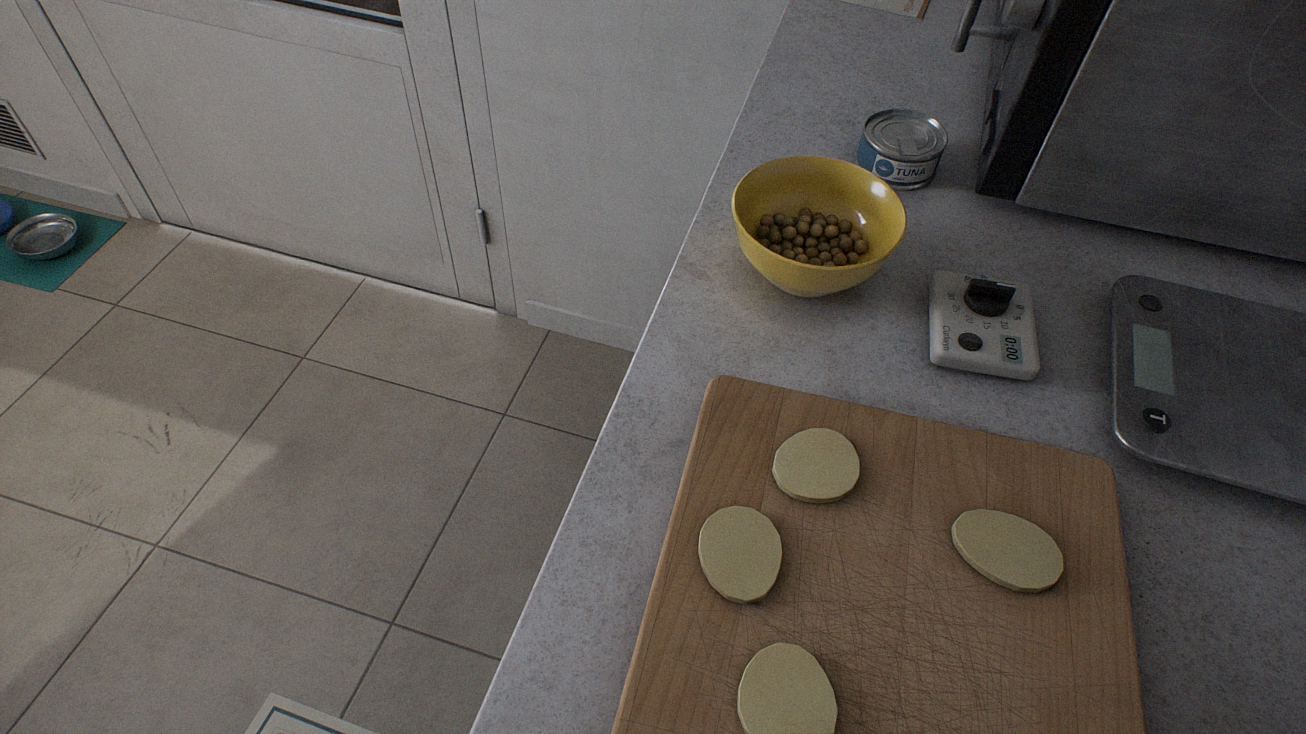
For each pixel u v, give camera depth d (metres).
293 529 1.481
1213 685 0.446
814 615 0.440
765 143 0.740
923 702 0.413
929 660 0.426
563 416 1.653
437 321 1.805
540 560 1.455
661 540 0.489
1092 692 0.419
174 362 1.713
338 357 1.733
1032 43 0.599
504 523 1.499
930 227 0.673
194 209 1.898
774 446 0.507
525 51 1.310
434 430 1.623
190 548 1.453
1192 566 0.489
